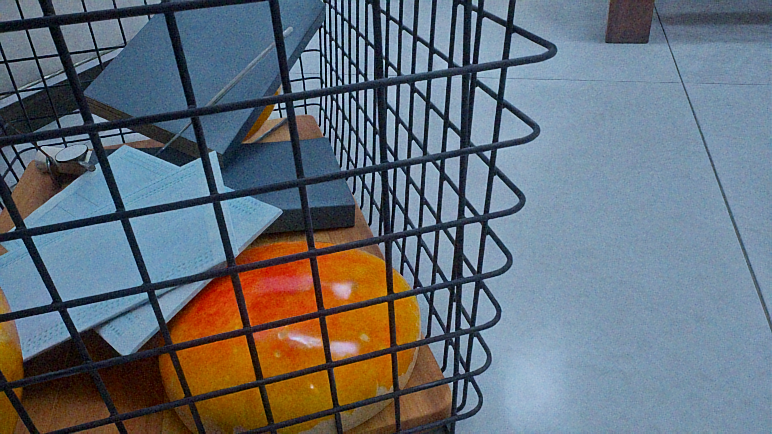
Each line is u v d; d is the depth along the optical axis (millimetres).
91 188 380
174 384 258
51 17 135
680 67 715
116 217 165
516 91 681
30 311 174
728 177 480
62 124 685
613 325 342
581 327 343
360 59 831
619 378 309
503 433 284
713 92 640
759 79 664
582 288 373
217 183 326
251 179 428
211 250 289
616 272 384
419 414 275
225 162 438
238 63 467
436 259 309
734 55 741
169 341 198
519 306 362
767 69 690
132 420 283
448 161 538
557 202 464
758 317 340
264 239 413
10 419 218
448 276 392
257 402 243
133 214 166
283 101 160
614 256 399
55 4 715
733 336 329
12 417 219
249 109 449
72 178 518
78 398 297
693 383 303
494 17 219
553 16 968
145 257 299
